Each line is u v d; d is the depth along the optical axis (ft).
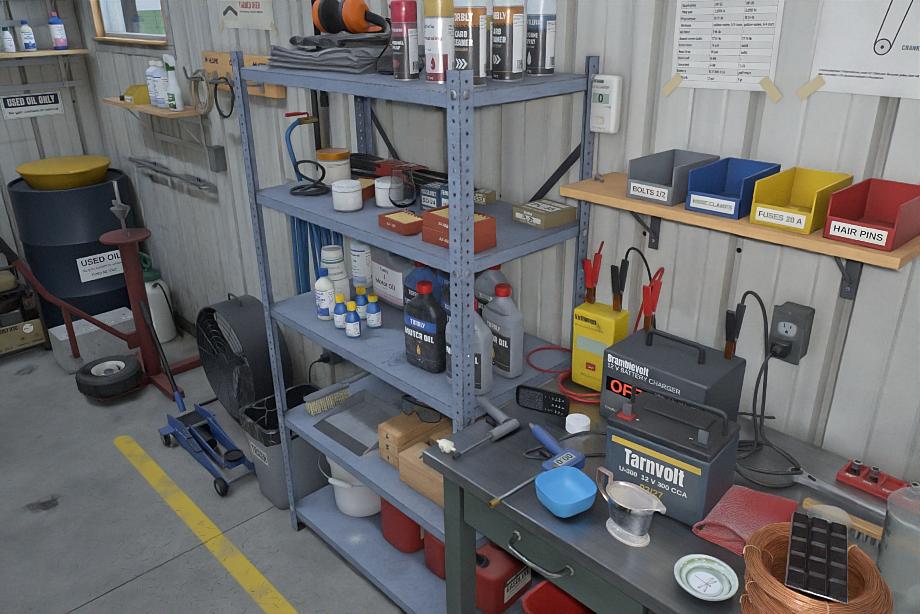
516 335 5.621
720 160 4.577
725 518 4.054
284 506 8.600
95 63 12.854
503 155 6.223
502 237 5.348
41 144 13.082
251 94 9.097
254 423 8.232
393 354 6.196
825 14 4.084
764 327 4.725
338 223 5.800
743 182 4.117
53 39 12.305
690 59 4.741
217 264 11.400
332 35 6.031
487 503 4.487
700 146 4.871
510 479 4.567
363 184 6.513
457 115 4.434
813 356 4.710
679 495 4.093
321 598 7.347
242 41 8.890
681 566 3.777
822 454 4.767
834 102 4.186
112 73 12.373
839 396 4.658
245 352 9.309
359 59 5.588
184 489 9.023
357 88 5.114
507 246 5.153
